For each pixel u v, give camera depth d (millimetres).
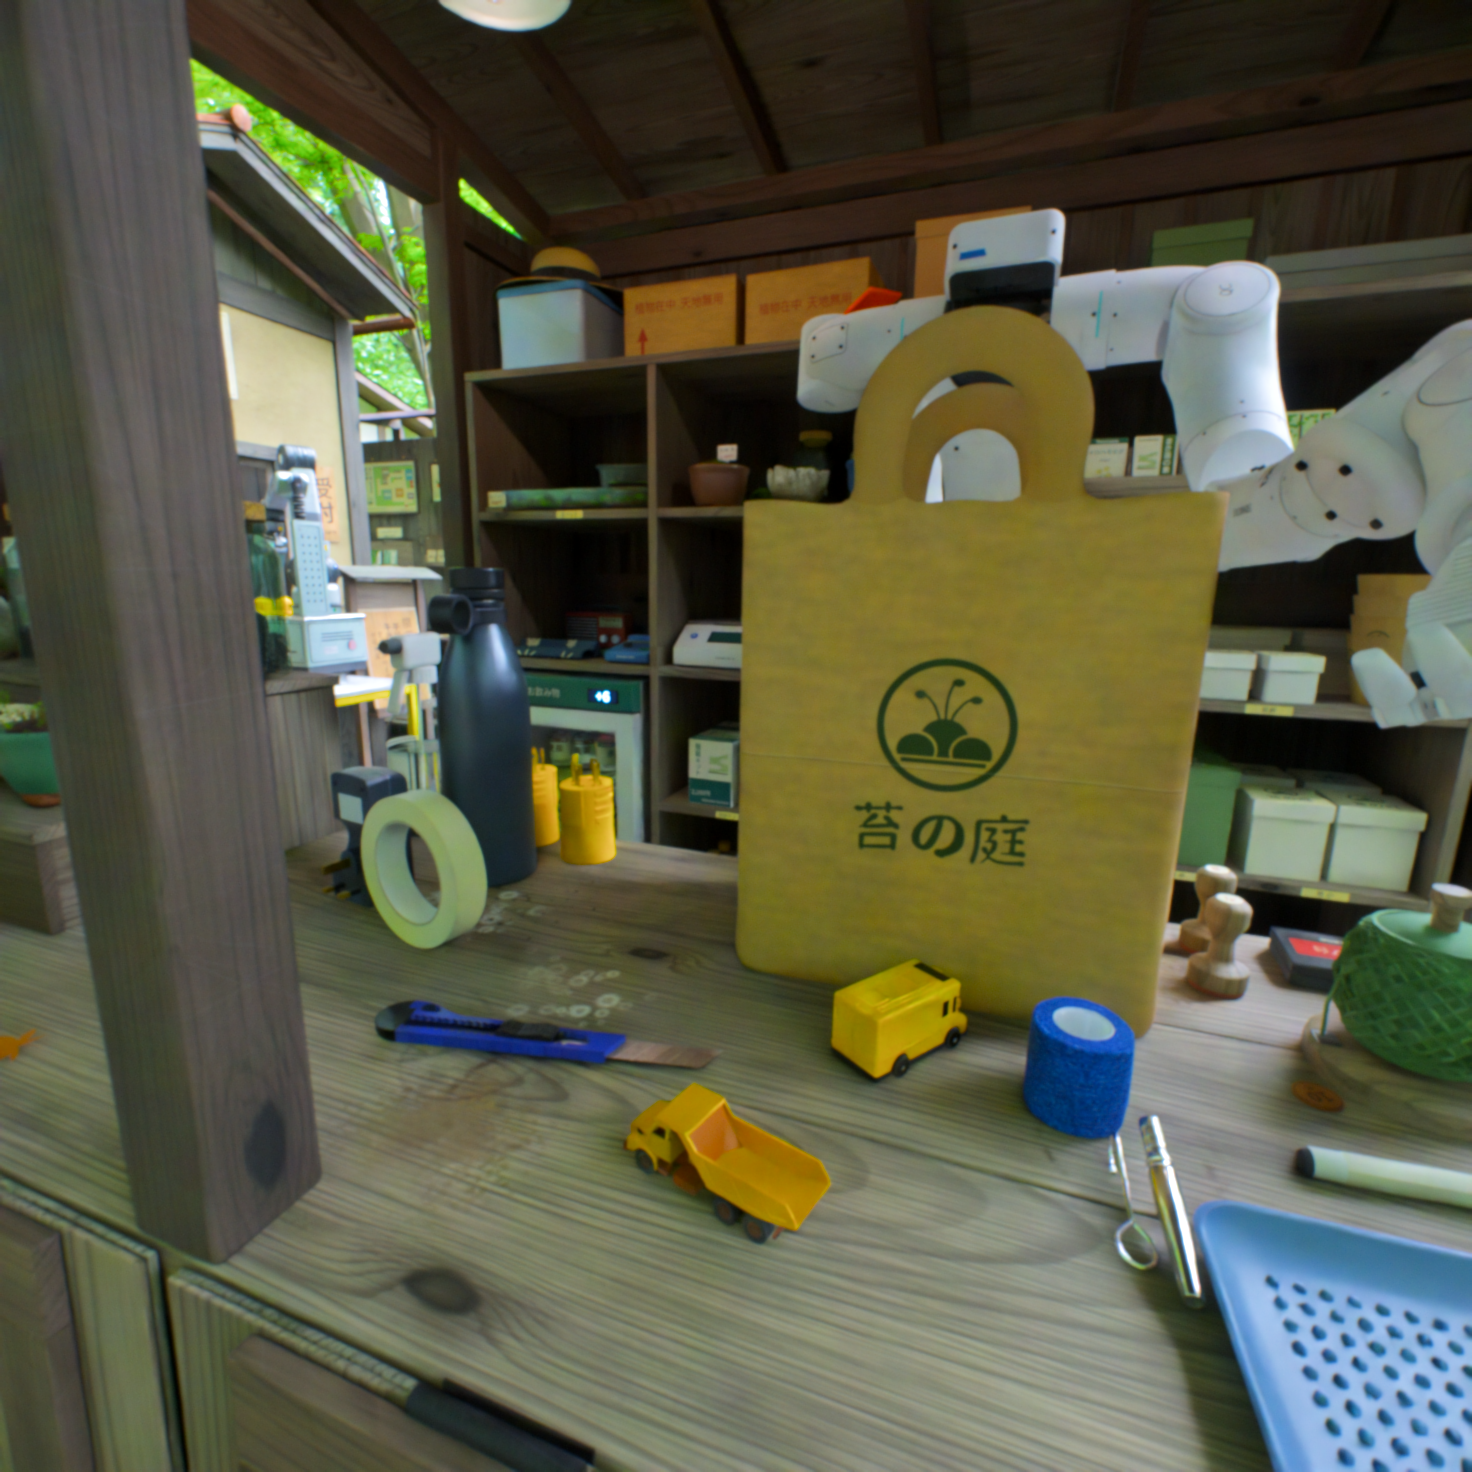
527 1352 267
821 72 1688
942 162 1805
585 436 2323
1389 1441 239
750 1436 242
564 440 2276
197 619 265
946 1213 329
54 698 261
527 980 514
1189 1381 261
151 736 255
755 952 524
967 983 480
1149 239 1725
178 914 268
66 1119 377
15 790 592
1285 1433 238
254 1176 306
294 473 2370
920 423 580
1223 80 1630
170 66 242
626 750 1884
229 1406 290
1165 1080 420
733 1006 486
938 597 442
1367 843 1431
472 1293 289
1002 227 846
